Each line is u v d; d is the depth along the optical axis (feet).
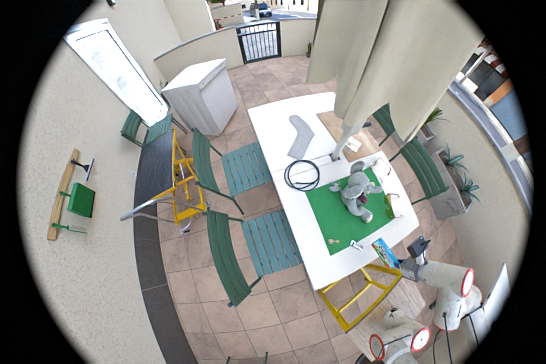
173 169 3.157
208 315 3.408
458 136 2.652
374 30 0.365
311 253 1.928
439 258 3.199
